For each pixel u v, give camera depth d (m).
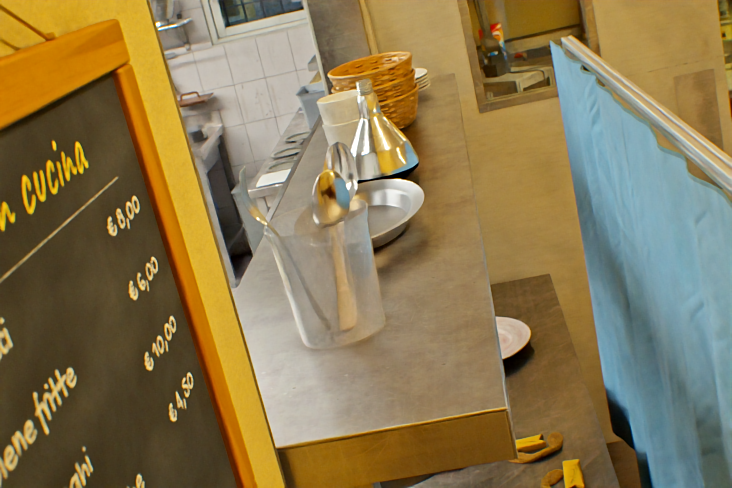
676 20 2.594
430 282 1.184
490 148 2.726
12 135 0.467
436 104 2.214
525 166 2.735
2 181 0.448
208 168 6.183
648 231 1.299
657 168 1.171
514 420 2.011
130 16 0.715
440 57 2.660
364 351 1.039
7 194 0.450
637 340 1.552
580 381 2.101
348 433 0.880
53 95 0.508
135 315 0.574
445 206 1.463
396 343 1.039
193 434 0.631
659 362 1.476
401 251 1.316
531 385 2.133
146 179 0.635
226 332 0.797
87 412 0.487
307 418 0.925
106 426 0.505
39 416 0.438
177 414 0.610
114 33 0.618
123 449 0.520
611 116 1.427
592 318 2.856
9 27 0.516
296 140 5.425
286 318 1.180
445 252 1.272
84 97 0.564
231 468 0.694
